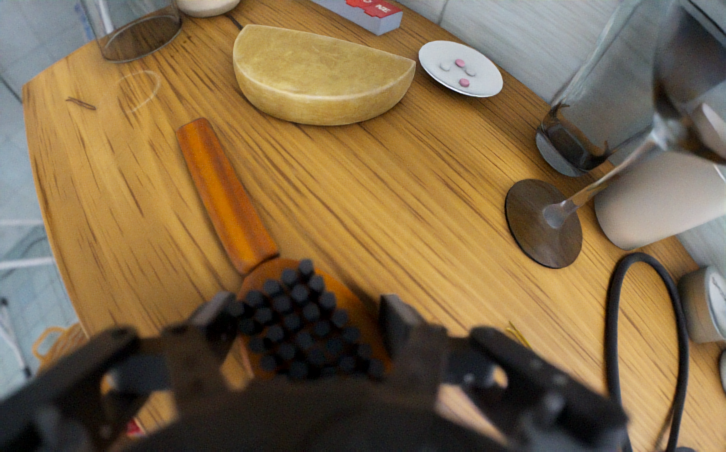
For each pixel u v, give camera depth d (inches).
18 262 19.23
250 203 5.66
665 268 7.57
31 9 16.19
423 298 5.93
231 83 7.65
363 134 7.51
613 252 7.37
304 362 4.04
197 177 5.65
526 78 10.02
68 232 5.04
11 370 23.10
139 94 7.03
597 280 6.84
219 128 6.91
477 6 9.37
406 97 8.43
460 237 6.68
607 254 7.29
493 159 7.94
